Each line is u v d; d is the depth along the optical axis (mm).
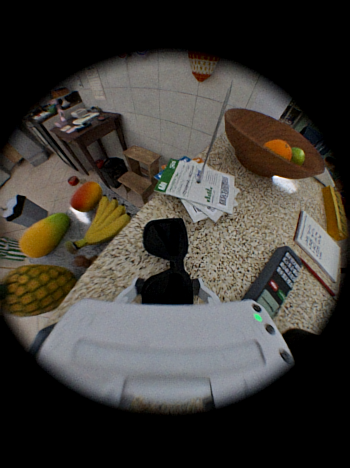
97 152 1516
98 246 301
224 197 174
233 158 253
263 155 150
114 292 147
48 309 161
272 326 66
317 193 227
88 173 1539
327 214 195
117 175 1317
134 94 621
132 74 492
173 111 614
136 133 966
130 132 994
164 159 1064
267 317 74
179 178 188
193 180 186
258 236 178
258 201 205
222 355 56
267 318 73
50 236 253
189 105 532
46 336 83
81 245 248
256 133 245
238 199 205
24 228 1236
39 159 1684
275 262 141
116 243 173
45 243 244
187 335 70
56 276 192
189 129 669
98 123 763
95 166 1022
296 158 167
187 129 677
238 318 78
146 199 1315
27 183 1586
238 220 188
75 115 861
